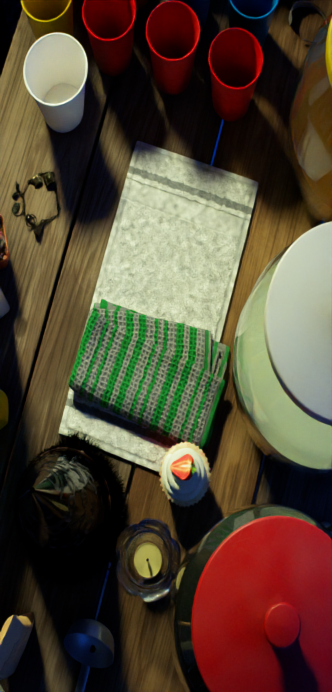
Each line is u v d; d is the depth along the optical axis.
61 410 1.322
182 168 1.378
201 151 1.387
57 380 1.329
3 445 1.314
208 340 1.322
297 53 1.414
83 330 1.341
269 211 1.372
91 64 1.409
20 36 1.417
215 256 1.356
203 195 1.371
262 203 1.374
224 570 0.978
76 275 1.354
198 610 0.972
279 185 1.378
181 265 1.353
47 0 1.378
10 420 1.319
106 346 1.311
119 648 1.268
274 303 1.026
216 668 0.961
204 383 1.303
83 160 1.384
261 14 1.401
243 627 0.966
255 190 1.372
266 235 1.365
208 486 1.264
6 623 1.123
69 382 1.303
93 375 1.301
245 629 0.966
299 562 0.978
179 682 1.261
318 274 1.030
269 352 1.023
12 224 1.367
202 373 1.303
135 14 1.298
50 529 1.124
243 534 0.985
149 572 1.257
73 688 1.259
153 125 1.393
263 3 1.378
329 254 1.034
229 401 1.325
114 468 1.309
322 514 1.299
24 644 1.192
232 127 1.393
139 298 1.345
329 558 0.980
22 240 1.363
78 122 1.385
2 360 1.334
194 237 1.360
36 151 1.386
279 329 1.021
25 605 1.277
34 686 1.259
